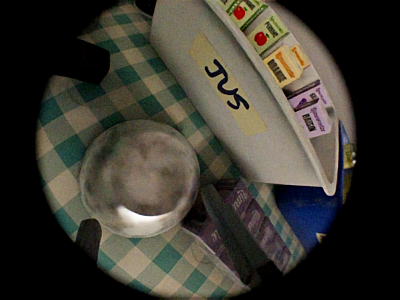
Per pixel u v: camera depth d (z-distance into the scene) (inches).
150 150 5.75
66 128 6.29
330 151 8.85
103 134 5.93
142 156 5.55
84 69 5.86
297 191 11.18
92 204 4.86
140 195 5.09
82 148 6.48
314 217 9.76
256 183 12.02
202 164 9.76
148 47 10.07
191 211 8.47
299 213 10.77
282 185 13.16
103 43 8.33
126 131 5.65
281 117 6.38
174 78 10.52
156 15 7.98
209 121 10.31
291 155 7.05
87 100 7.11
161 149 5.98
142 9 10.31
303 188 10.94
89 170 4.97
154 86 9.47
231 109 8.25
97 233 3.96
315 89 10.20
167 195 5.58
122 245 6.20
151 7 10.07
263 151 8.29
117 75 8.33
